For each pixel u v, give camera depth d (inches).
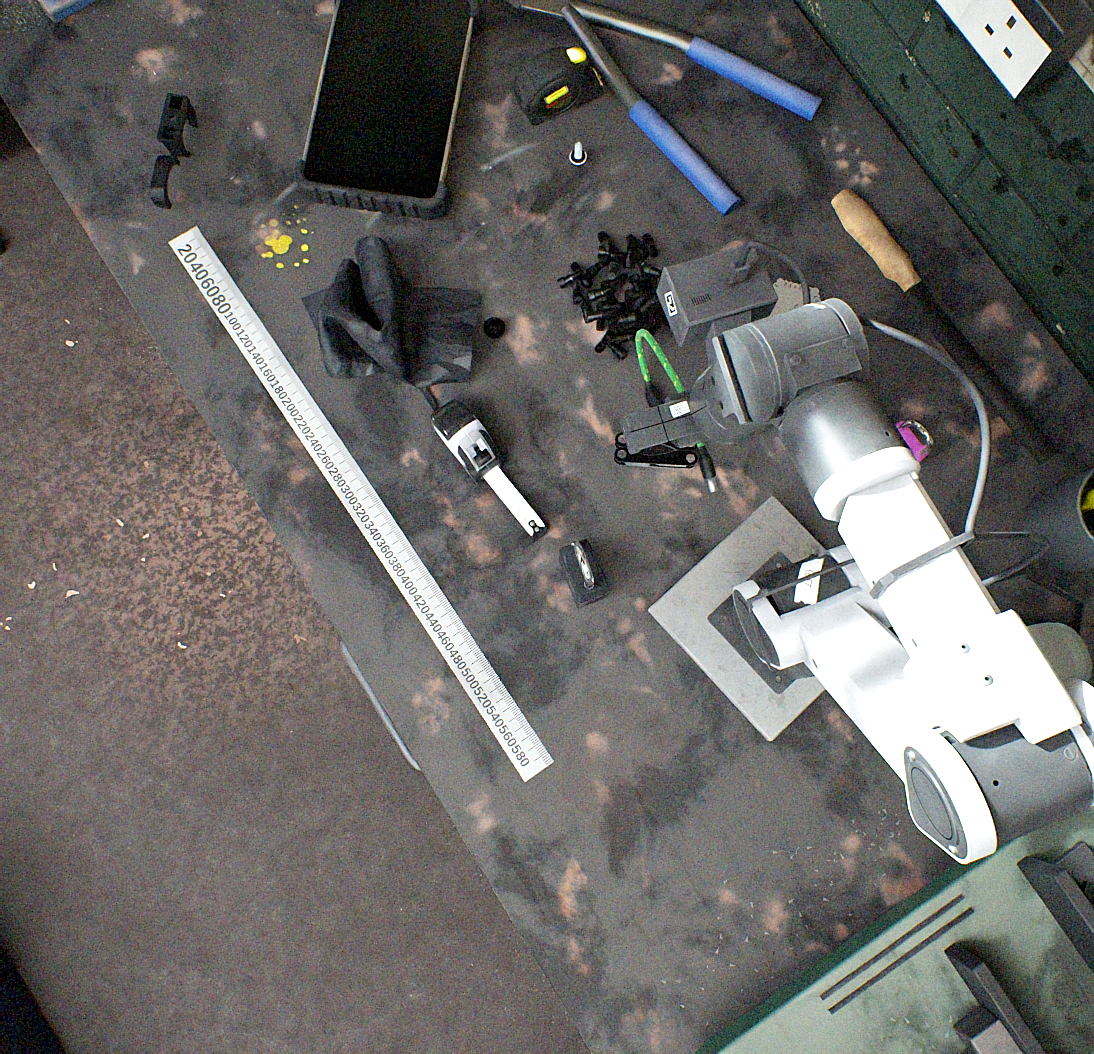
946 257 39.60
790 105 40.08
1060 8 28.61
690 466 38.12
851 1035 33.06
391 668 36.93
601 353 38.95
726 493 38.03
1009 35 30.27
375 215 39.89
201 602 72.76
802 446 23.05
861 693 26.36
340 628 37.18
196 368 38.83
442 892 69.47
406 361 37.95
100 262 77.06
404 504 37.95
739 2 41.43
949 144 38.62
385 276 36.54
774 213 39.91
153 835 70.11
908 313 39.22
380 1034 67.99
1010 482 38.11
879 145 40.39
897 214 39.90
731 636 36.41
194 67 40.93
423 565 37.52
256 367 38.79
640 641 37.10
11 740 71.17
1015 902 33.74
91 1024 68.11
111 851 69.93
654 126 39.65
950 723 20.46
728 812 36.10
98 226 39.79
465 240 39.72
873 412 22.71
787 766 36.37
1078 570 37.43
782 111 40.63
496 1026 68.07
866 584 30.26
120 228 39.78
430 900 69.39
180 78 40.85
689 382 38.76
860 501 22.28
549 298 39.32
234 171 40.18
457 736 36.53
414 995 68.39
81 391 75.37
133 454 74.57
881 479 22.27
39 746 71.10
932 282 39.43
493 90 40.78
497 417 38.52
